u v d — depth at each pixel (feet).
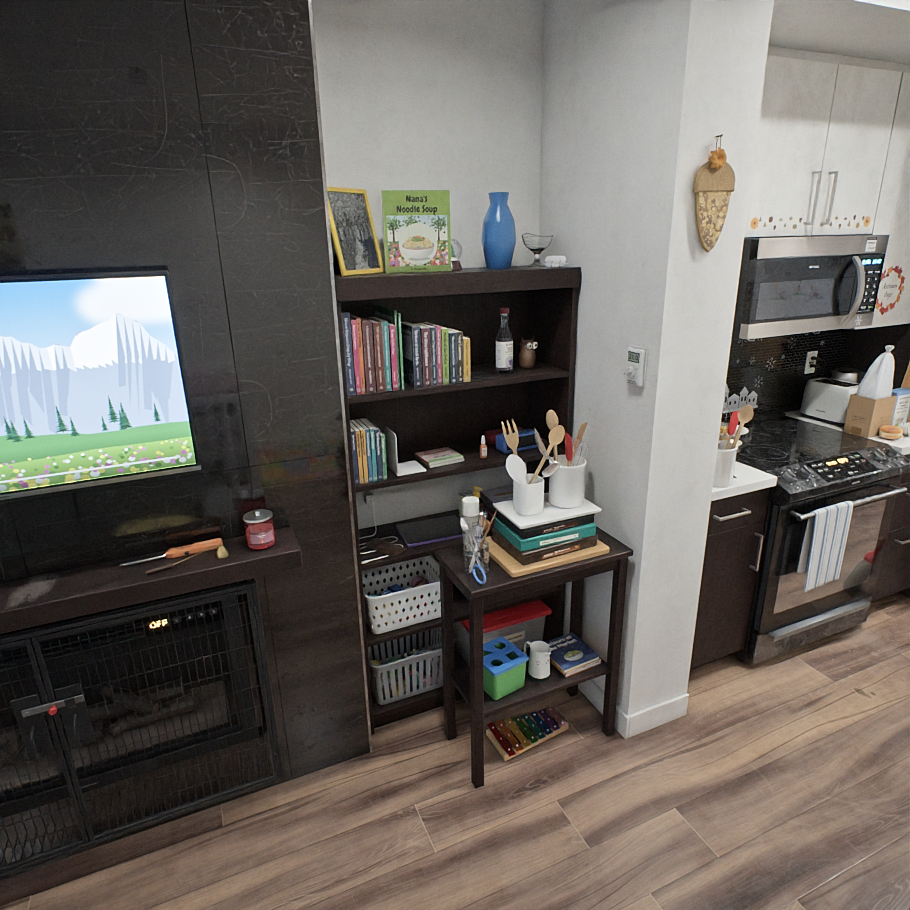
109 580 5.351
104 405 4.772
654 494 6.707
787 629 8.741
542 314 7.819
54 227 4.789
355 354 6.408
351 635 6.979
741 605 8.478
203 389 5.575
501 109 7.181
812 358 10.478
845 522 8.247
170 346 4.757
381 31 6.435
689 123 5.530
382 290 6.206
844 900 5.782
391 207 6.475
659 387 6.292
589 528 6.738
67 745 5.607
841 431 9.558
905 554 9.834
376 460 6.882
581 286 7.183
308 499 6.292
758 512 8.043
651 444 6.483
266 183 5.296
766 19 5.539
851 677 8.663
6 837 6.044
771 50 7.244
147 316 4.589
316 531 6.432
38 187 4.677
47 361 4.466
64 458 4.844
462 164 7.184
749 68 5.617
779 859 6.175
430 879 6.062
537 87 7.277
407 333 6.752
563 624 8.760
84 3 4.477
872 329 10.381
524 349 7.571
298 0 5.003
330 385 6.039
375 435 6.772
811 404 10.175
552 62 7.049
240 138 5.121
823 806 6.732
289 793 7.048
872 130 8.169
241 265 5.404
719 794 6.906
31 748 5.476
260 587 6.360
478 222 7.467
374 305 7.076
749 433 9.567
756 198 7.713
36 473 4.814
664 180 5.765
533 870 6.125
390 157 6.837
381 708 7.896
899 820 6.552
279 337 5.712
